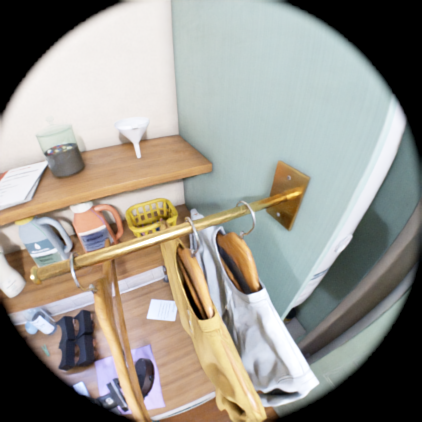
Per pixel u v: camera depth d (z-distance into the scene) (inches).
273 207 12.87
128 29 18.22
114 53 19.13
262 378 13.48
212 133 18.40
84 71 18.88
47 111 19.37
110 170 19.04
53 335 33.72
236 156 15.71
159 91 23.56
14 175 18.11
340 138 7.75
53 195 15.69
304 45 7.68
